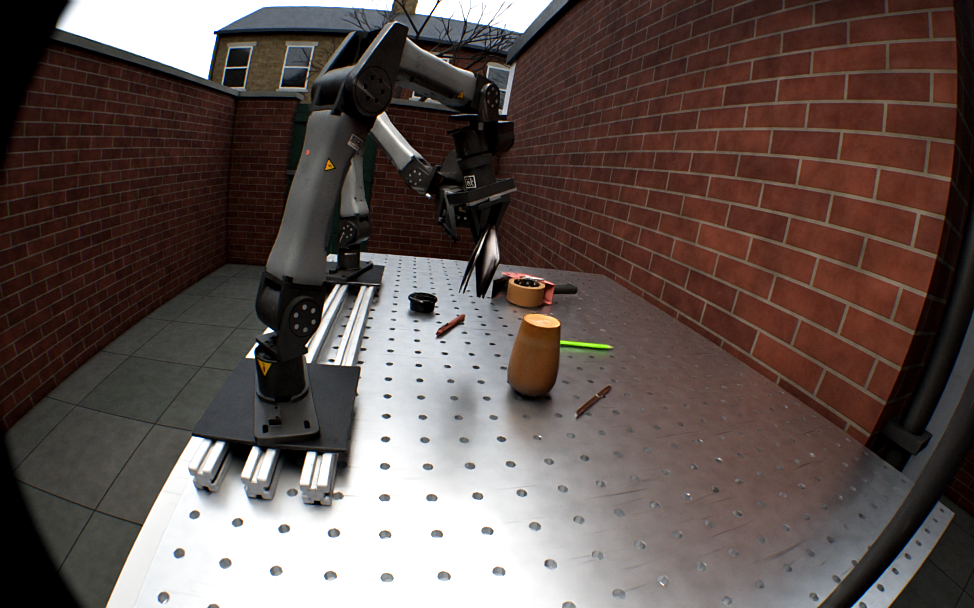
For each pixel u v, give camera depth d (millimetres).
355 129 383
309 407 398
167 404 1366
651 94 1419
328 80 362
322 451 356
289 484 332
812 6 663
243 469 295
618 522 378
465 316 905
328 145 364
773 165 870
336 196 396
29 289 839
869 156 599
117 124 1372
